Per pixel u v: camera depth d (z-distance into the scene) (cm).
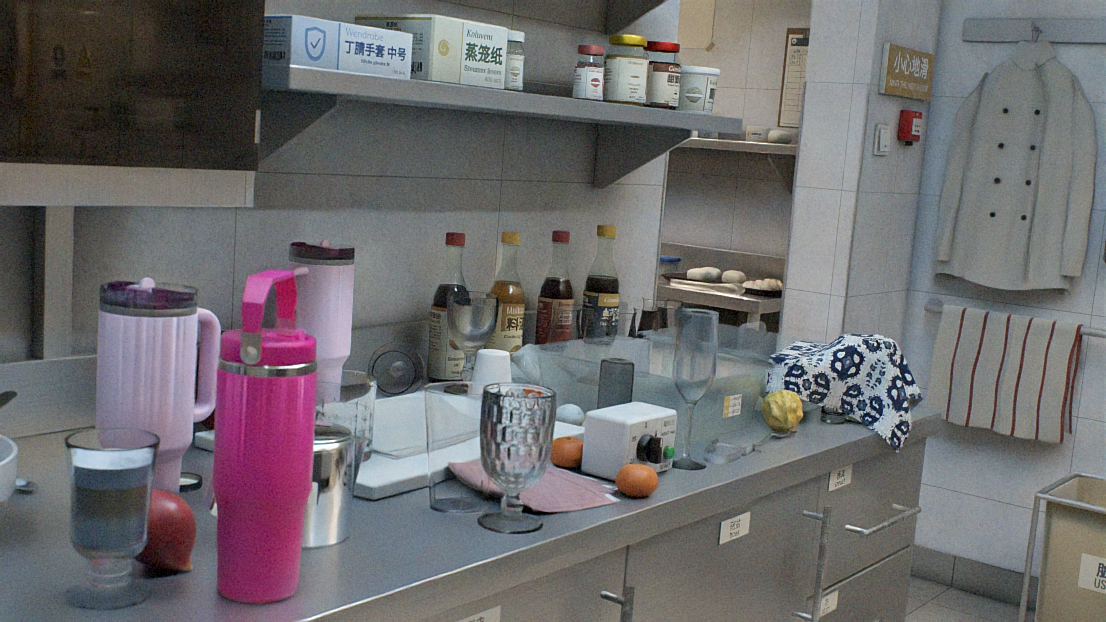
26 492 140.1
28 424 163.1
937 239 379.2
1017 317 365.3
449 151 221.0
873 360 207.7
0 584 113.1
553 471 163.3
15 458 123.9
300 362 110.7
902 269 388.1
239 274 189.0
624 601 148.6
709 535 170.0
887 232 375.1
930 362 391.6
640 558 156.8
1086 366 363.1
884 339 210.7
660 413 166.7
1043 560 326.8
